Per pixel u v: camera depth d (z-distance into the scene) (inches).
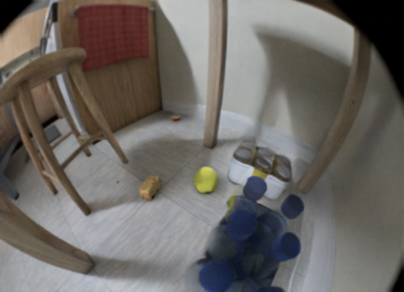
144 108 32.89
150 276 10.43
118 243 12.50
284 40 10.12
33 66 3.38
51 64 4.90
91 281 9.38
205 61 21.75
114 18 10.29
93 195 16.78
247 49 15.43
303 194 15.89
